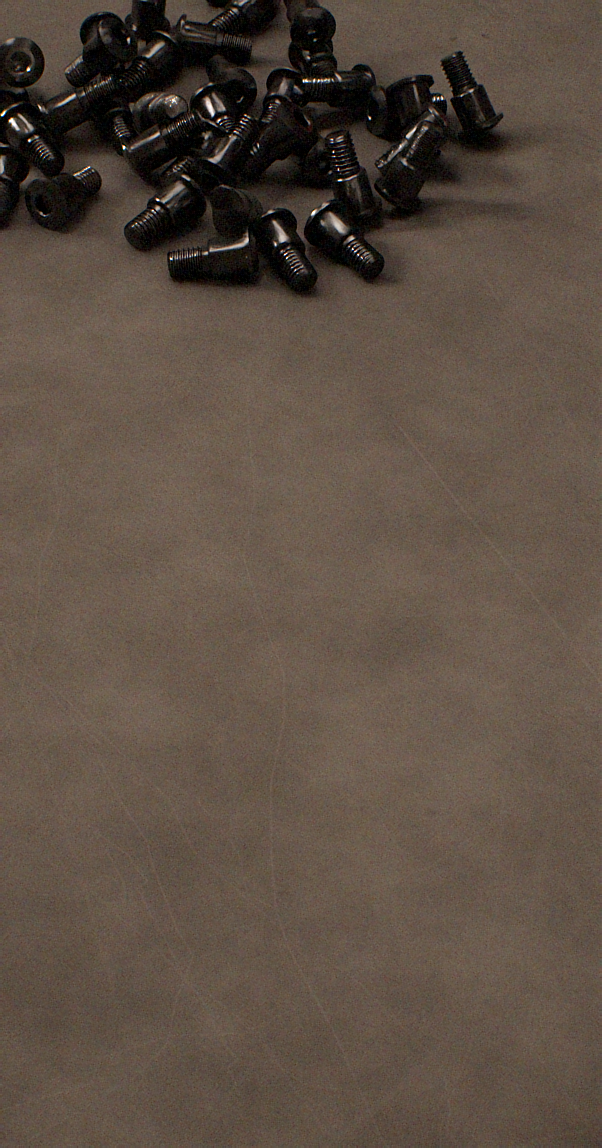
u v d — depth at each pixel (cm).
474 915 33.2
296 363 43.6
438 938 32.8
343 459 41.4
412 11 54.8
